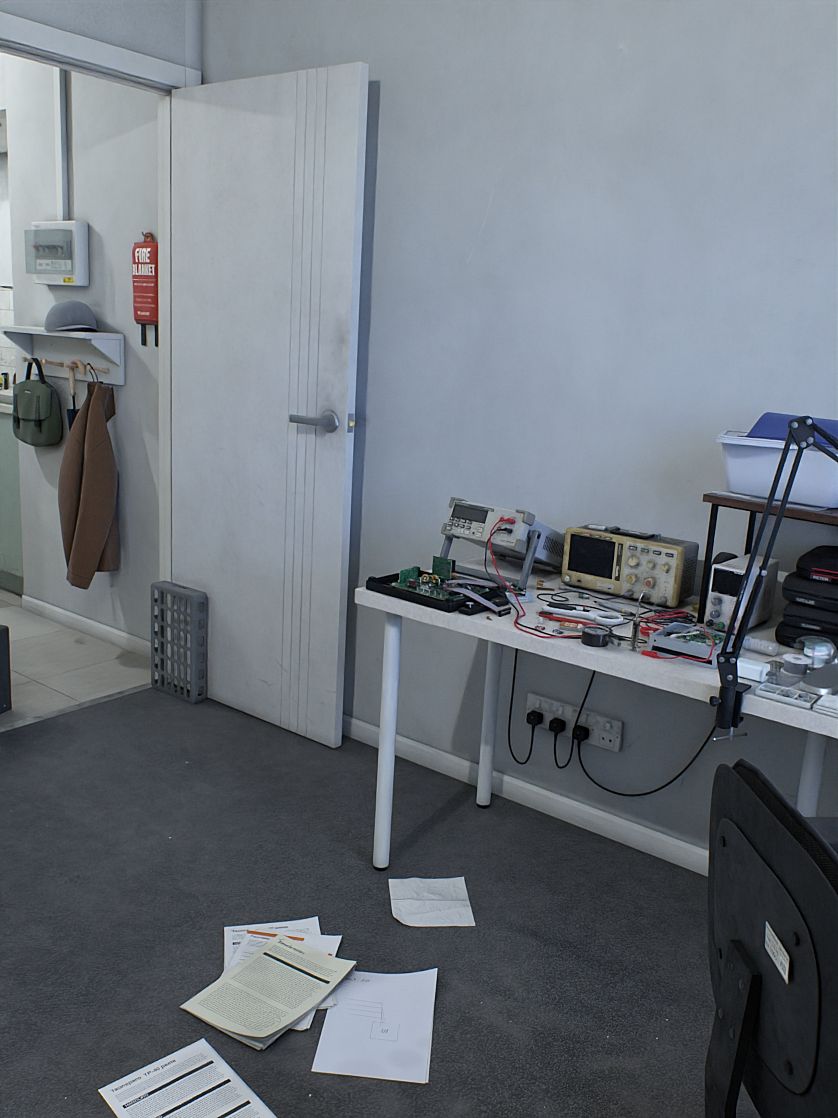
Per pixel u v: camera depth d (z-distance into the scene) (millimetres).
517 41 2541
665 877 2535
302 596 3150
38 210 3929
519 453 2723
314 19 2935
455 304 2779
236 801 2798
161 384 3489
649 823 2647
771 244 2231
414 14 2719
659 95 2336
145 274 3533
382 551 3084
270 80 2907
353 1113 1718
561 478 2654
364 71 2715
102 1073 1773
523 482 2729
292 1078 1789
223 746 3150
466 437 2824
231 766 3014
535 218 2585
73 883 2353
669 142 2339
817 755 1995
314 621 3133
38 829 2585
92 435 3729
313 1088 1768
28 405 4015
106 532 3785
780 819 1105
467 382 2794
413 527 2993
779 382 2266
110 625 4052
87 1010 1930
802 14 2120
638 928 2309
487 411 2767
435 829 2709
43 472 4187
